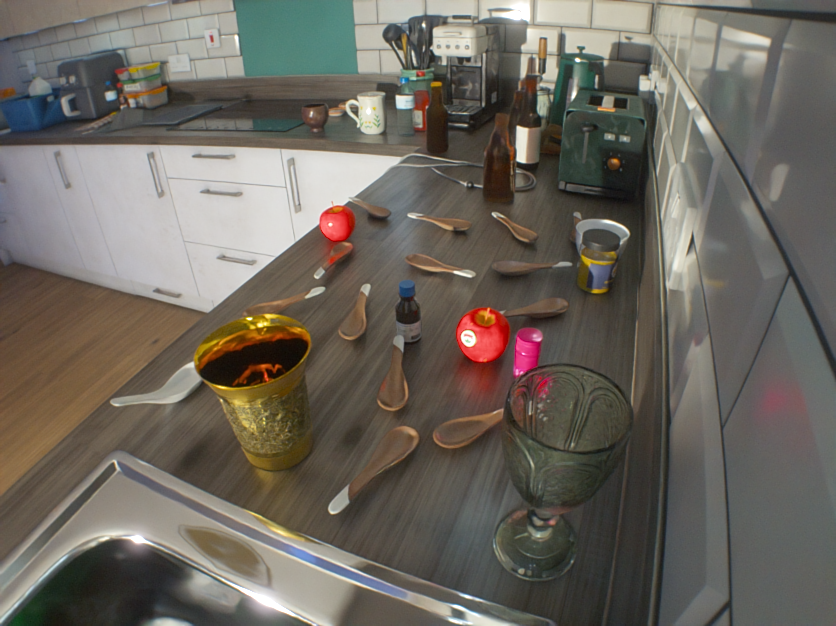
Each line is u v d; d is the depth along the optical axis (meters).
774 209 0.210
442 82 1.873
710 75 0.412
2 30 2.122
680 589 0.228
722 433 0.249
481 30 1.413
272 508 0.461
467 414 0.555
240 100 2.251
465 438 0.516
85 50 2.470
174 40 2.230
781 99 0.211
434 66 1.859
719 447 0.246
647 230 0.771
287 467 0.500
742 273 0.251
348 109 1.535
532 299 0.740
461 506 0.457
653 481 0.346
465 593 0.381
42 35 2.531
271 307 0.734
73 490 0.466
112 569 0.453
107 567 0.449
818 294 0.152
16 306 2.556
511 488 0.470
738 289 0.254
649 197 0.822
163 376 0.626
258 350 0.509
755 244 0.238
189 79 2.324
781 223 0.199
